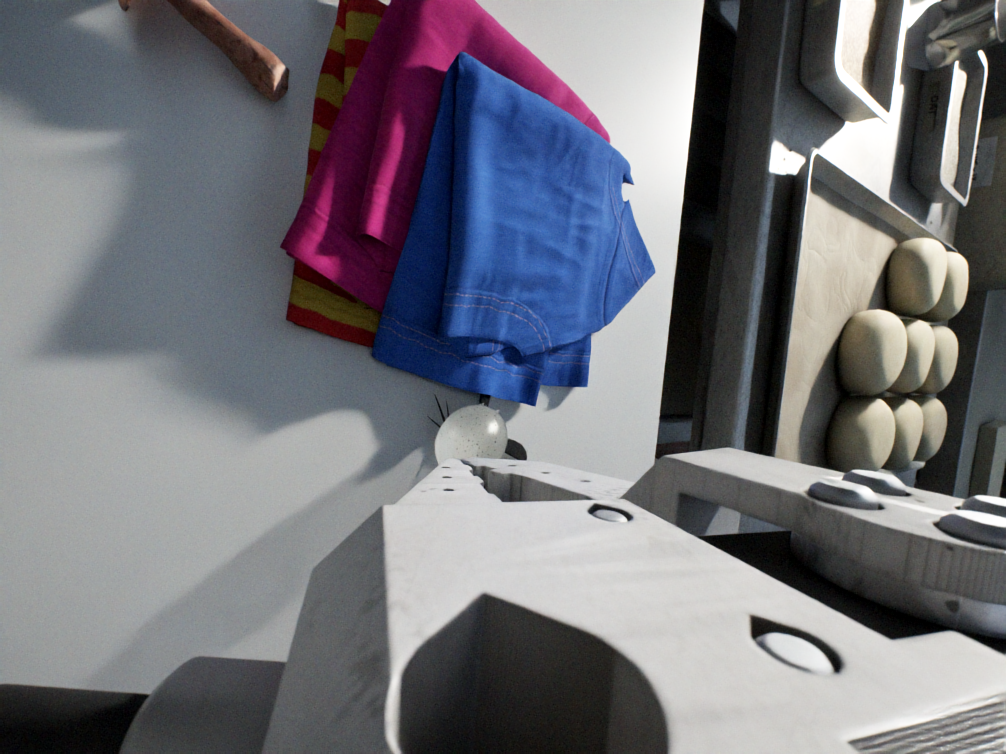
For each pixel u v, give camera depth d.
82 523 0.170
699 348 1.002
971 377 0.938
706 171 0.963
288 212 0.197
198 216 0.179
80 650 0.174
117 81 0.161
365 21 0.193
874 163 0.585
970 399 0.942
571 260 0.266
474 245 0.216
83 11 0.154
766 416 0.495
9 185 0.150
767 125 0.446
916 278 0.611
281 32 0.188
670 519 0.056
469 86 0.203
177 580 0.190
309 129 0.198
